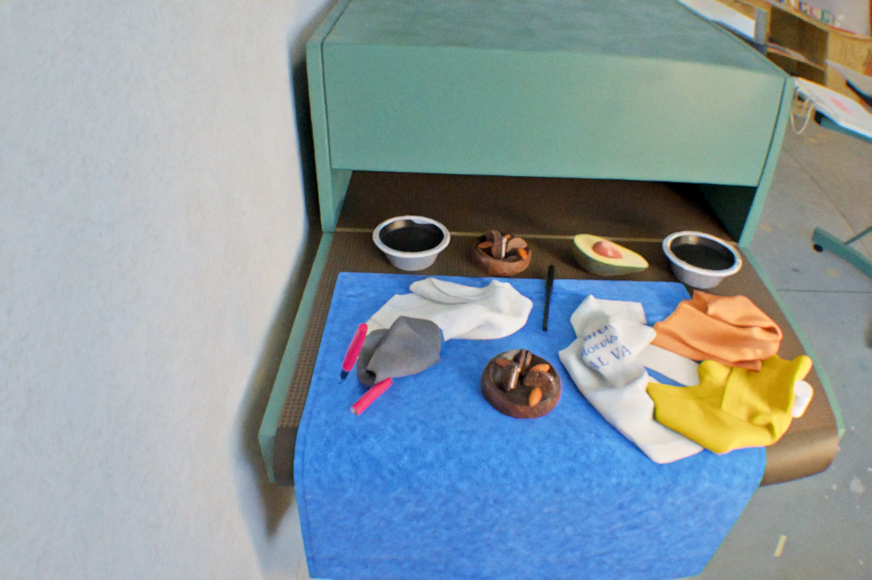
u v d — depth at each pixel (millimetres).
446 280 855
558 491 621
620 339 694
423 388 679
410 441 621
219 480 612
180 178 496
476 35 852
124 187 401
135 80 403
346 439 621
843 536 1314
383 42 803
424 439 623
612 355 690
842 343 2040
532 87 824
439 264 896
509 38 844
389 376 666
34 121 279
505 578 720
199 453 555
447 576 718
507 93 829
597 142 870
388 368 668
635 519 651
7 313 264
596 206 1064
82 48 320
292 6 850
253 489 740
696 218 1040
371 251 920
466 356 725
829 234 2532
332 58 805
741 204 961
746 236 959
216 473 603
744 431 610
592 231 991
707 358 727
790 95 811
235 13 607
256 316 733
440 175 1150
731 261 872
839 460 1559
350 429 628
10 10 226
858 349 2003
